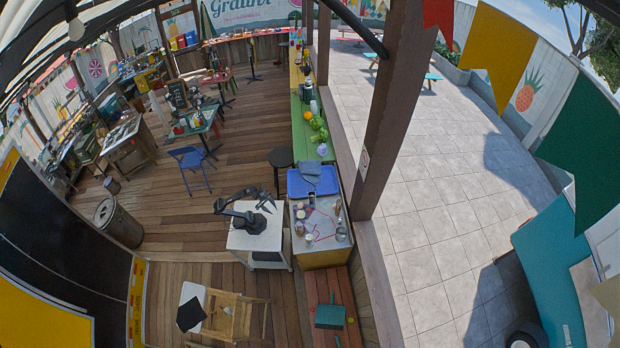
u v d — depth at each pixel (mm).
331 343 1380
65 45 804
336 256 1644
